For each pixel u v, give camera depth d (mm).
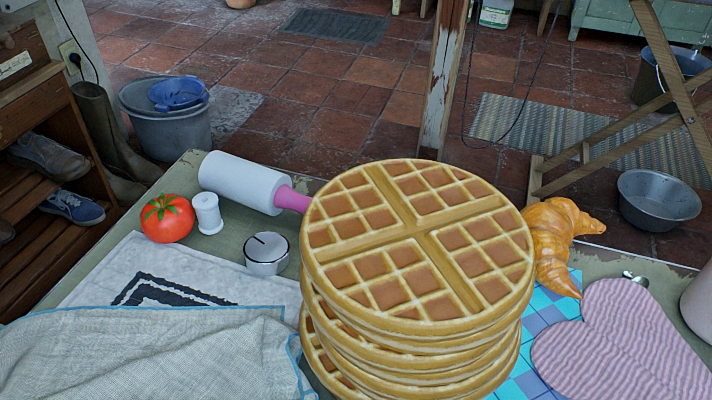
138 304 491
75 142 1622
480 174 2075
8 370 434
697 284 474
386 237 369
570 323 477
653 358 459
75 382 429
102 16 3143
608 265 547
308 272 348
